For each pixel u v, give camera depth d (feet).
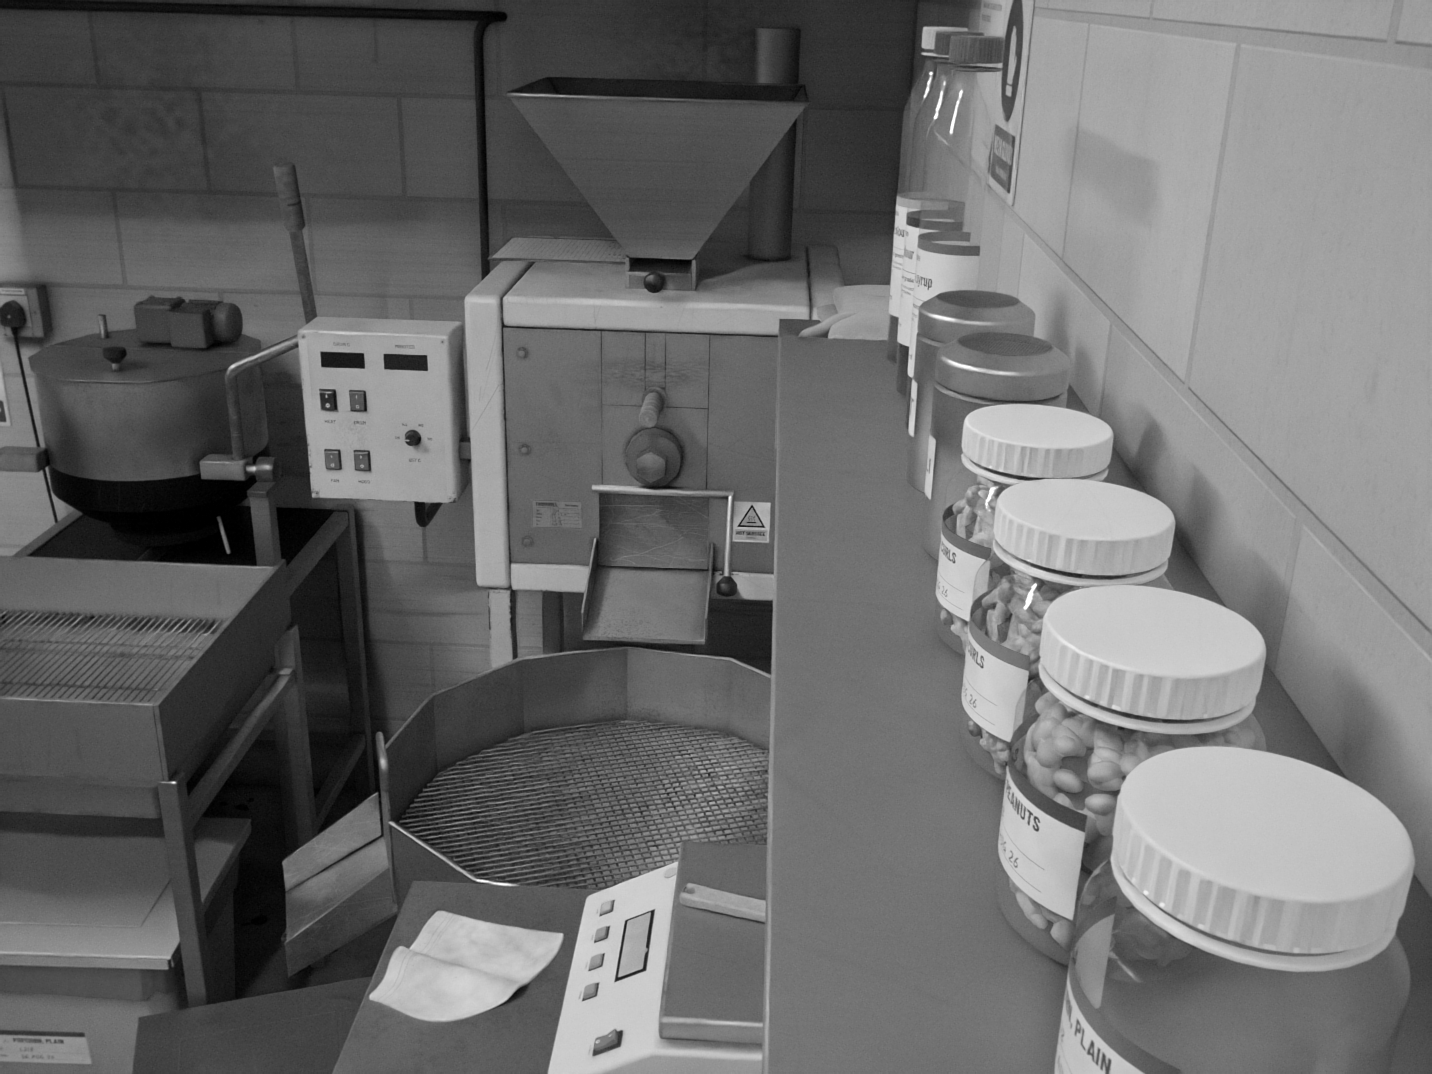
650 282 6.847
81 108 9.063
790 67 7.716
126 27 8.862
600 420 7.272
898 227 3.741
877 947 1.529
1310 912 1.024
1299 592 2.084
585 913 4.721
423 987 4.527
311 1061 6.603
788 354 3.964
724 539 7.483
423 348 7.092
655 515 7.424
